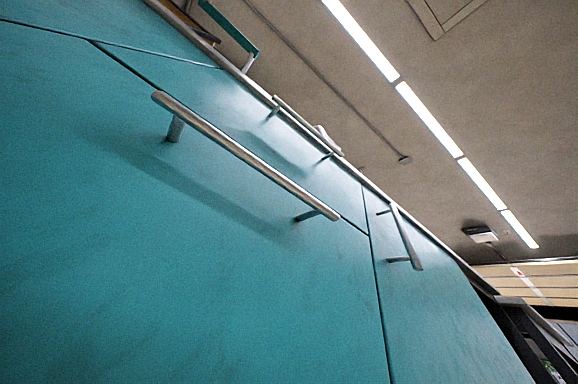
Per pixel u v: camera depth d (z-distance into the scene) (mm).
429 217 2438
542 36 1077
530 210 1971
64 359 56
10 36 110
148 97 153
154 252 88
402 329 175
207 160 150
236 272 107
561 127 1373
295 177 232
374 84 1469
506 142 1541
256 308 102
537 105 1314
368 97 1550
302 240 163
